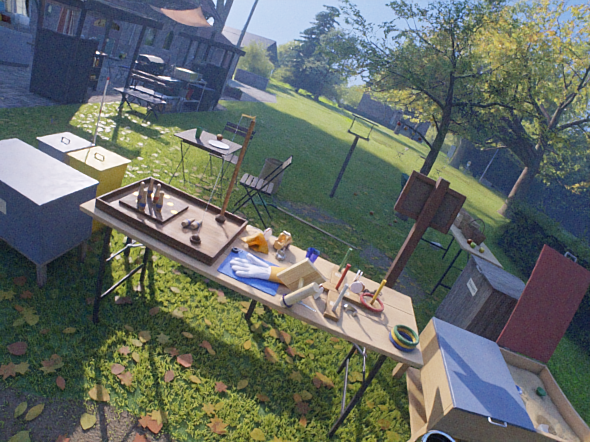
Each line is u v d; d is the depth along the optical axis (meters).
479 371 1.739
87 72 5.400
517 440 1.441
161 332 1.911
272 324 2.431
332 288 1.654
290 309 1.413
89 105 5.605
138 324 1.913
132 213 1.552
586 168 37.843
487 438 1.467
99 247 2.371
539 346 2.107
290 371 2.045
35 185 1.603
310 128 14.546
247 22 11.987
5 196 1.544
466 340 2.021
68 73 4.938
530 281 2.065
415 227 2.154
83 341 1.606
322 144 11.231
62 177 1.808
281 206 4.656
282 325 2.424
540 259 2.040
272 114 14.032
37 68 5.026
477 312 2.667
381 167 11.887
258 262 1.557
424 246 5.474
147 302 2.075
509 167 32.860
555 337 2.086
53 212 1.628
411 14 12.831
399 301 1.837
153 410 1.435
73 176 1.877
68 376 1.376
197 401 1.614
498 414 1.424
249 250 1.723
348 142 15.233
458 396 1.479
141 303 2.080
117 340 1.709
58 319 1.639
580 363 3.701
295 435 1.640
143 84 8.352
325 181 6.790
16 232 1.615
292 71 48.074
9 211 1.575
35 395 1.205
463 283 3.164
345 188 6.991
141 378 1.588
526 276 6.545
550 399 1.875
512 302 2.575
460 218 4.303
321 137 13.040
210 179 4.555
